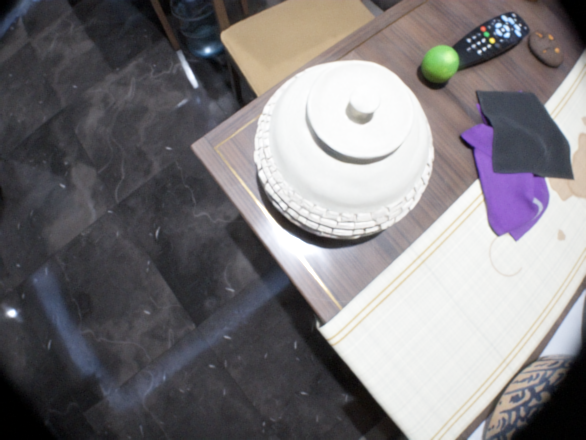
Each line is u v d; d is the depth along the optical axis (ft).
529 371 1.100
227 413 3.279
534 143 1.372
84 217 3.872
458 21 1.649
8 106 4.342
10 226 3.844
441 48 1.372
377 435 3.193
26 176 4.029
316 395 3.325
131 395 3.320
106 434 3.185
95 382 3.350
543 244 1.317
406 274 1.295
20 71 4.511
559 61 1.530
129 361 3.422
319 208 0.986
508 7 1.691
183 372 3.396
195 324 3.536
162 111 4.248
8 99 4.376
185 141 4.127
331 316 1.260
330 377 3.375
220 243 3.776
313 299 1.278
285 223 1.361
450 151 1.441
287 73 2.577
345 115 0.896
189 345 3.475
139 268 3.704
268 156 1.043
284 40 2.659
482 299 1.263
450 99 1.514
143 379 3.371
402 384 1.176
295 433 3.217
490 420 1.094
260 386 3.357
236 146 1.456
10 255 3.740
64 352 3.434
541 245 1.317
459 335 1.227
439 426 1.125
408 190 0.984
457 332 1.230
